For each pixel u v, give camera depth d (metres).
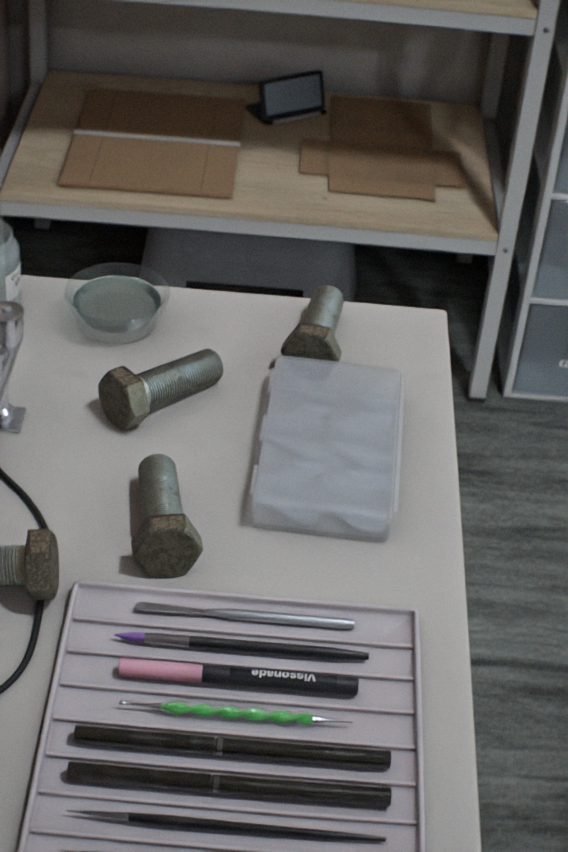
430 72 2.348
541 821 1.654
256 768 0.754
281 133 2.242
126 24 2.320
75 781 0.740
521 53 2.317
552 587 1.949
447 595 0.864
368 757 0.753
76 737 0.752
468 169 2.196
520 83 2.314
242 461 0.945
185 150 2.164
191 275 2.229
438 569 0.881
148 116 2.240
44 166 2.120
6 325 0.936
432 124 2.300
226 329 1.054
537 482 2.112
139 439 0.954
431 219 2.076
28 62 2.369
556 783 1.698
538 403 2.256
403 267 2.523
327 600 0.855
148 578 0.859
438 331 1.070
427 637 0.837
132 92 2.299
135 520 0.896
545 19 1.848
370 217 2.068
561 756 1.729
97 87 2.324
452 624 0.847
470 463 2.135
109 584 0.842
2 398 0.923
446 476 0.947
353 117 2.291
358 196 2.111
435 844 0.728
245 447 0.955
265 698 0.791
